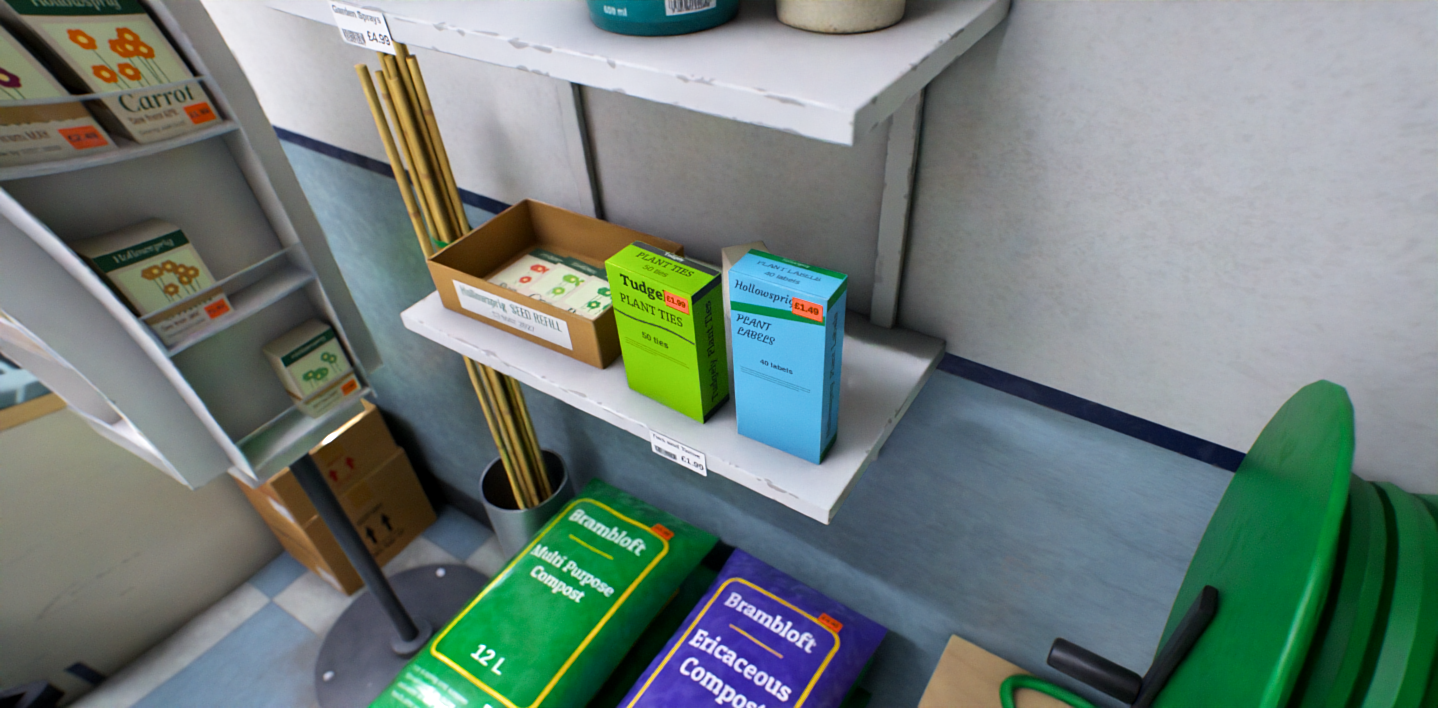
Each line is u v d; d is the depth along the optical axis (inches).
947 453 33.15
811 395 22.97
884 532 39.00
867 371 28.28
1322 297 21.48
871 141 26.25
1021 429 30.12
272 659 63.37
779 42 18.12
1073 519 31.43
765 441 25.54
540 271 33.49
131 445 41.24
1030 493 31.88
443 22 20.19
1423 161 18.96
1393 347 21.42
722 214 32.07
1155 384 25.80
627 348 26.50
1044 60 21.71
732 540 48.23
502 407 44.82
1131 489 28.92
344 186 48.56
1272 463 19.69
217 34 33.87
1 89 29.03
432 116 33.11
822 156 27.68
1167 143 21.24
